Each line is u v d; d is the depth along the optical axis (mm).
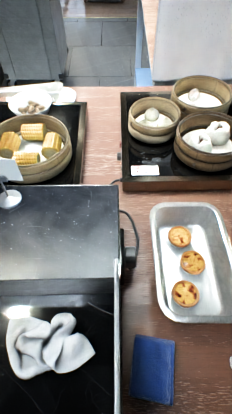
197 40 1039
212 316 514
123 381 512
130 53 3049
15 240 547
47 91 1050
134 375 497
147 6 1579
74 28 3415
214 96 947
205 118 827
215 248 640
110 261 519
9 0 2065
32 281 507
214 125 780
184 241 657
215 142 783
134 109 859
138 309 585
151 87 1091
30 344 483
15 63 2388
